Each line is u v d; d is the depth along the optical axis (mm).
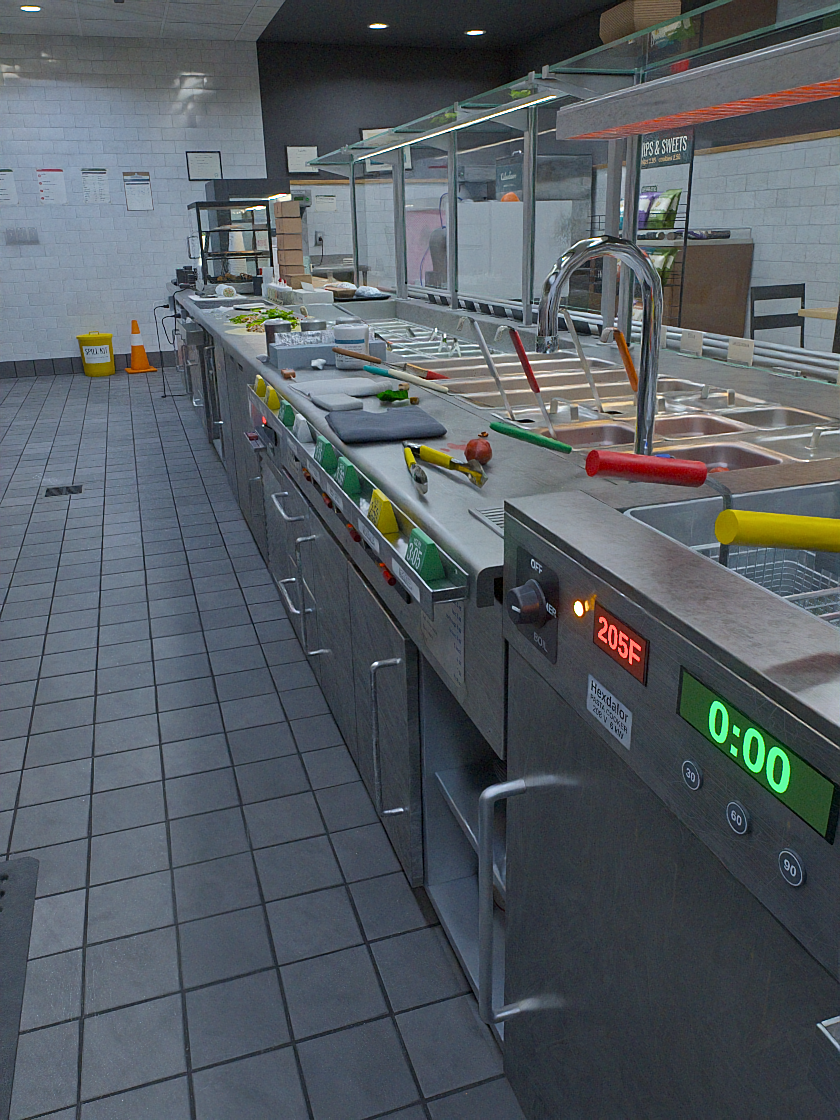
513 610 813
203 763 2060
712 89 1527
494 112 2553
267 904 1622
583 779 785
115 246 7834
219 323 3420
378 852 1750
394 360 2323
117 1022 1385
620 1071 792
